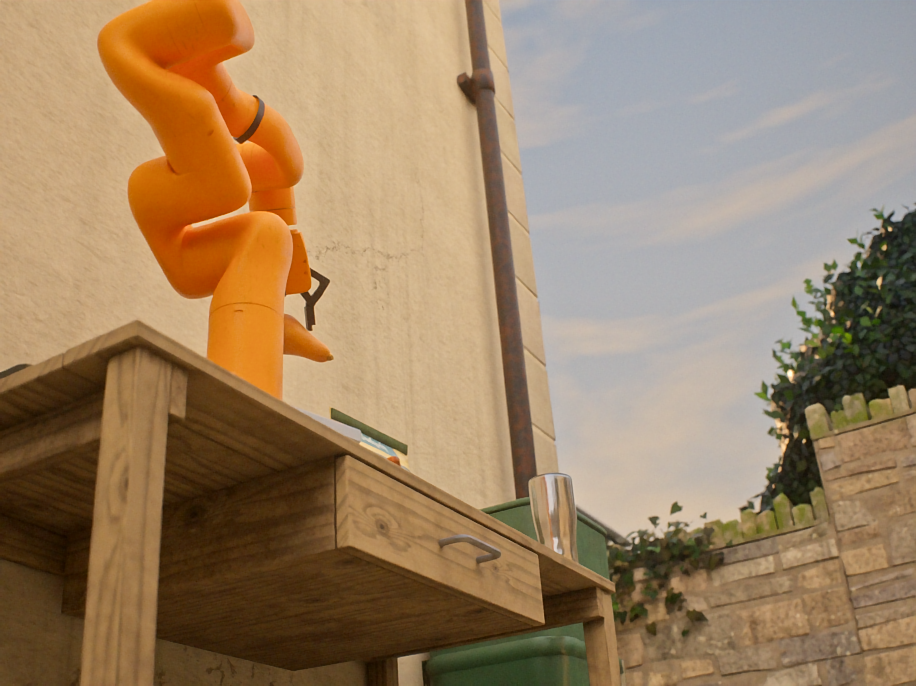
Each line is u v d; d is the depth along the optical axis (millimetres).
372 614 1393
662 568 4459
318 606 1340
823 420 4408
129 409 901
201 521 1251
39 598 1353
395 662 1978
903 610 3917
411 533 1247
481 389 2882
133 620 819
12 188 1531
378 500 1202
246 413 1072
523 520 2126
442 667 2082
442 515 1331
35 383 985
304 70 2507
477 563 1378
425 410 2543
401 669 2096
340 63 2702
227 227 1301
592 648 1749
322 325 2232
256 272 1266
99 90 1784
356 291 2412
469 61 3658
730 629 4252
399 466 1273
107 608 817
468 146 3378
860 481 4211
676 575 4481
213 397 1035
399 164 2844
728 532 4434
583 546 2225
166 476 1213
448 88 3378
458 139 3315
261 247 1280
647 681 4354
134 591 831
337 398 2197
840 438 4327
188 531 1256
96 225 1680
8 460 1044
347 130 2620
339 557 1154
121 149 1794
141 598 835
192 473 1209
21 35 1639
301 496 1183
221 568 1203
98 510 870
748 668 4145
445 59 3439
